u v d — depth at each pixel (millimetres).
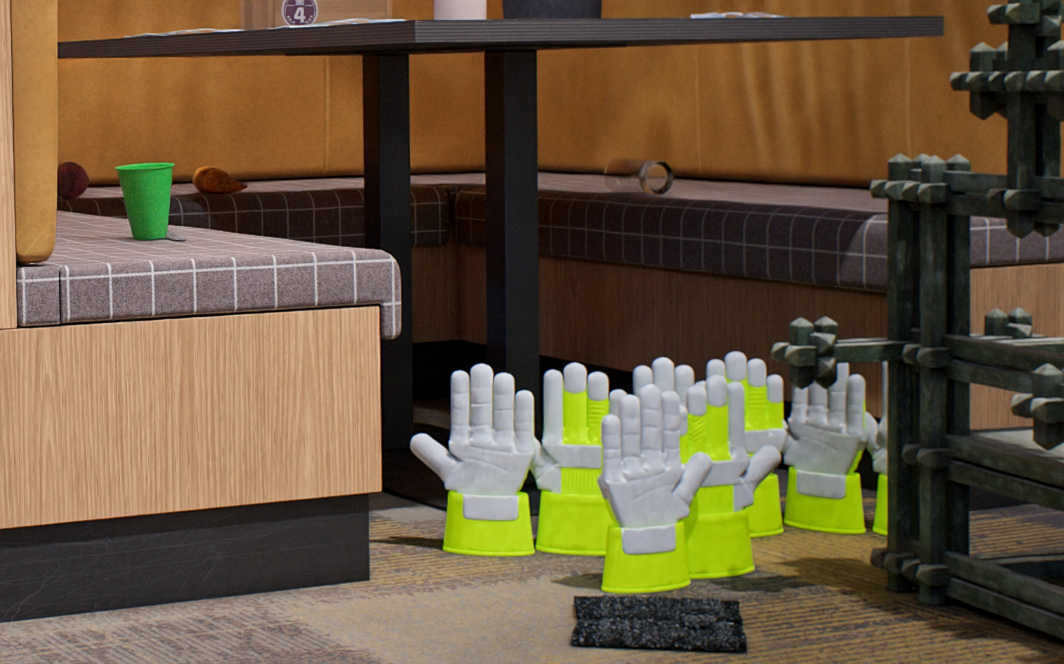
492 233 3631
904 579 2878
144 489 2860
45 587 2827
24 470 2796
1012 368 2906
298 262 2924
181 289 2862
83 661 2614
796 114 4358
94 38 4814
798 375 2829
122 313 2833
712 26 3196
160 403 2863
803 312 3693
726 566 2986
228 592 2926
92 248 3111
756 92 4457
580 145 5033
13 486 2792
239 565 2930
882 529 3237
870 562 2900
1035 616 2624
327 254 2943
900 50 4087
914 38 4054
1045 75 2539
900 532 2873
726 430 3002
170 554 2891
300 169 5029
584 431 3149
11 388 2785
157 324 2856
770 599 2858
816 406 3283
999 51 2684
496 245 3621
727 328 3875
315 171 5046
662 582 2912
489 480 3153
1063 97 2527
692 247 3903
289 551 2957
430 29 3022
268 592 2947
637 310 4110
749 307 3819
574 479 3151
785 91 4378
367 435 2980
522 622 2761
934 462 2777
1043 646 2603
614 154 4918
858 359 2829
